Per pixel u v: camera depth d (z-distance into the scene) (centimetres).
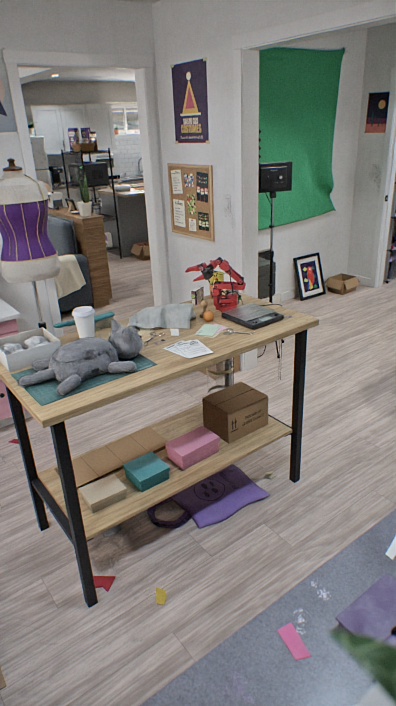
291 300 516.3
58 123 799.3
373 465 265.1
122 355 184.0
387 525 111.8
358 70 478.9
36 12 300.3
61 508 200.9
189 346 197.0
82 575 185.9
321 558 210.3
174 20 326.1
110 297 528.3
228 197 331.7
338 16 231.4
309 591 97.0
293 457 249.4
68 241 490.3
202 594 196.7
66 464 165.6
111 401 165.1
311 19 243.1
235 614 188.0
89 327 201.4
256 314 218.9
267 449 282.3
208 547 218.5
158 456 228.4
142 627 184.8
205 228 360.3
